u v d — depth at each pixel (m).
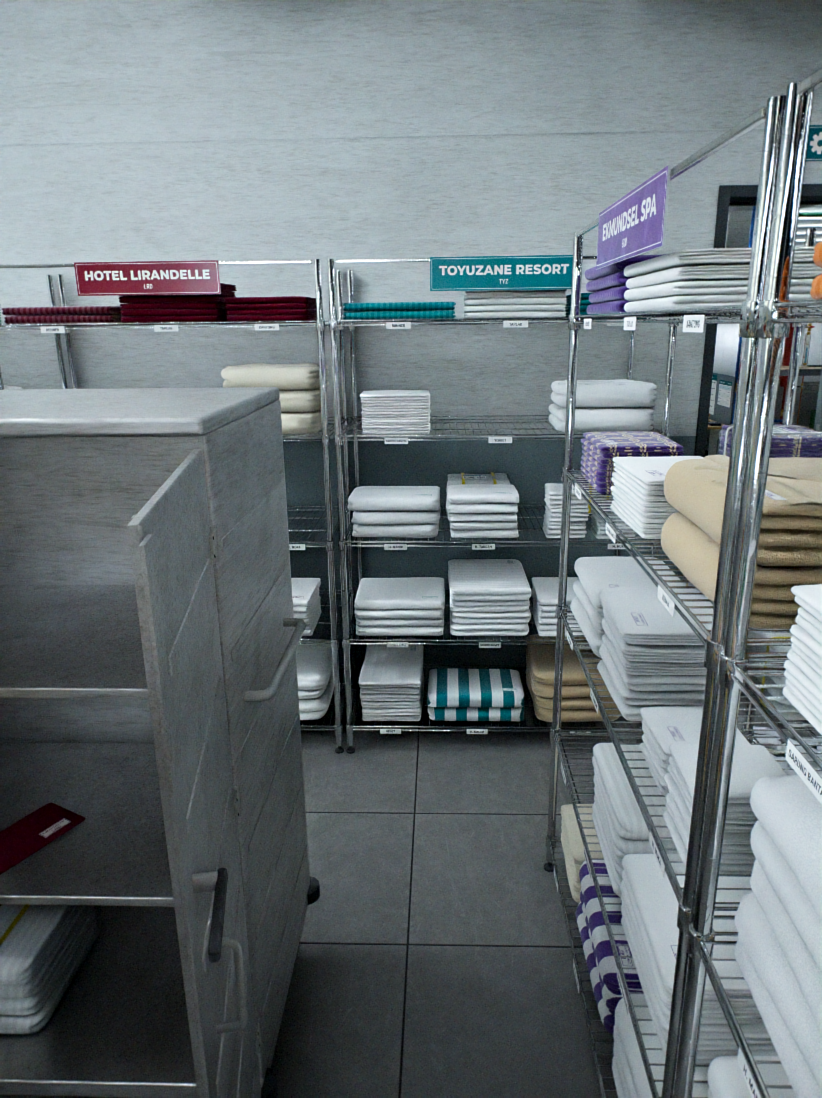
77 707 1.957
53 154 3.073
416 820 2.679
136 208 3.121
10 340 3.288
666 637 1.485
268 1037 1.597
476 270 2.560
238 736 1.366
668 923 1.347
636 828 1.549
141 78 2.985
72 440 1.759
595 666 3.090
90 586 1.842
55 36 2.953
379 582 3.166
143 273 2.597
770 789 0.869
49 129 3.047
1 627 1.596
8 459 1.777
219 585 1.253
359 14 2.899
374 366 3.270
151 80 2.986
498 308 2.628
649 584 1.865
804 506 0.931
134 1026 1.675
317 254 3.149
